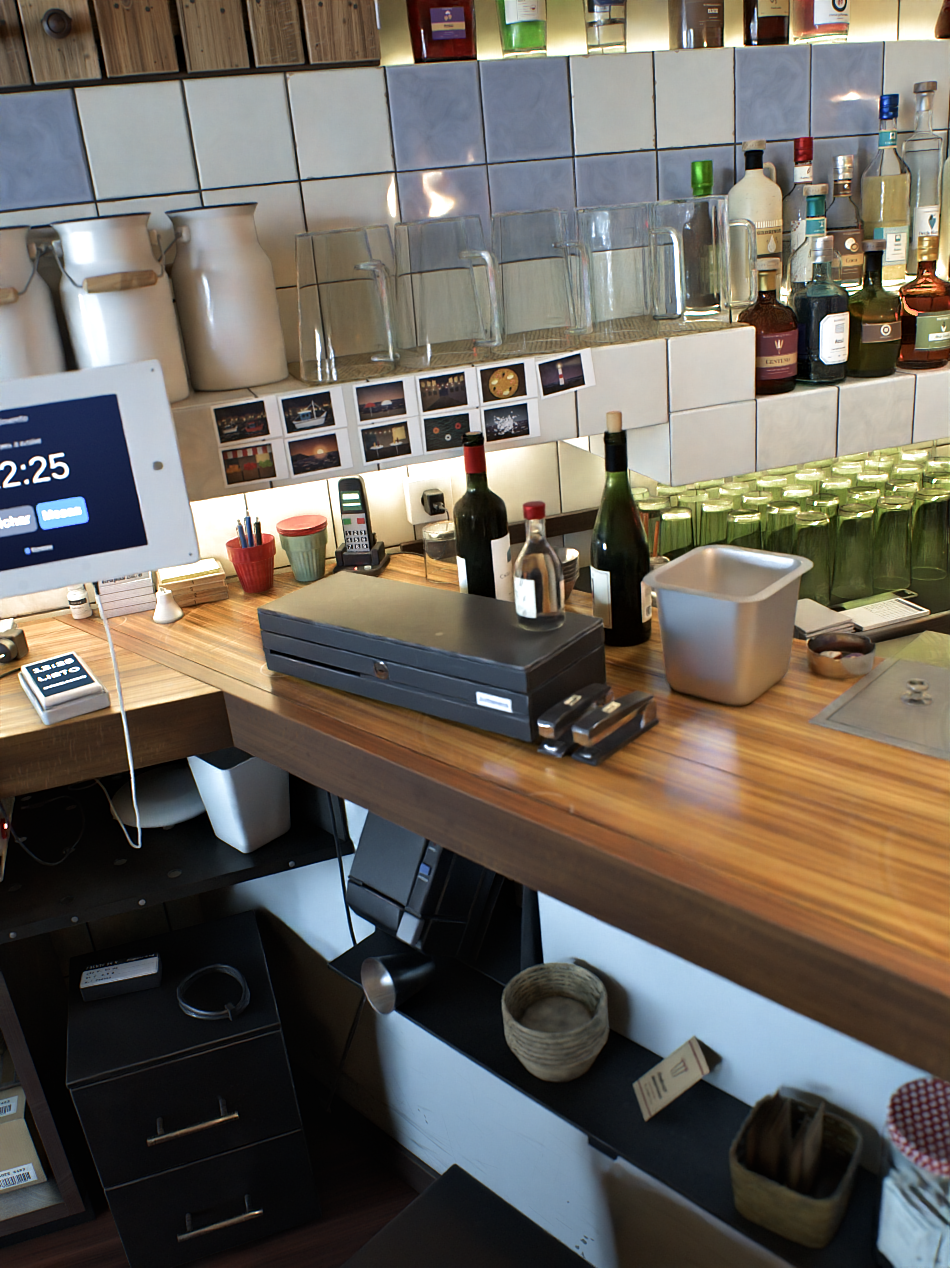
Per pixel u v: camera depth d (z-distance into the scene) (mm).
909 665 1320
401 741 1264
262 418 1374
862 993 851
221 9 1444
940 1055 817
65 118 1440
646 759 1169
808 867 958
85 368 1335
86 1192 1805
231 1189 1673
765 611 1220
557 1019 1246
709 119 1732
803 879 942
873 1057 1021
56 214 1478
